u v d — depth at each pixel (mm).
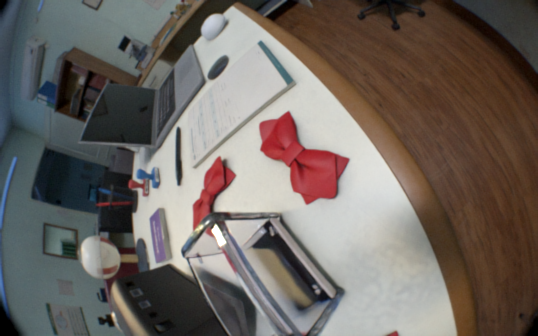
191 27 1517
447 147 578
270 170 197
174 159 343
